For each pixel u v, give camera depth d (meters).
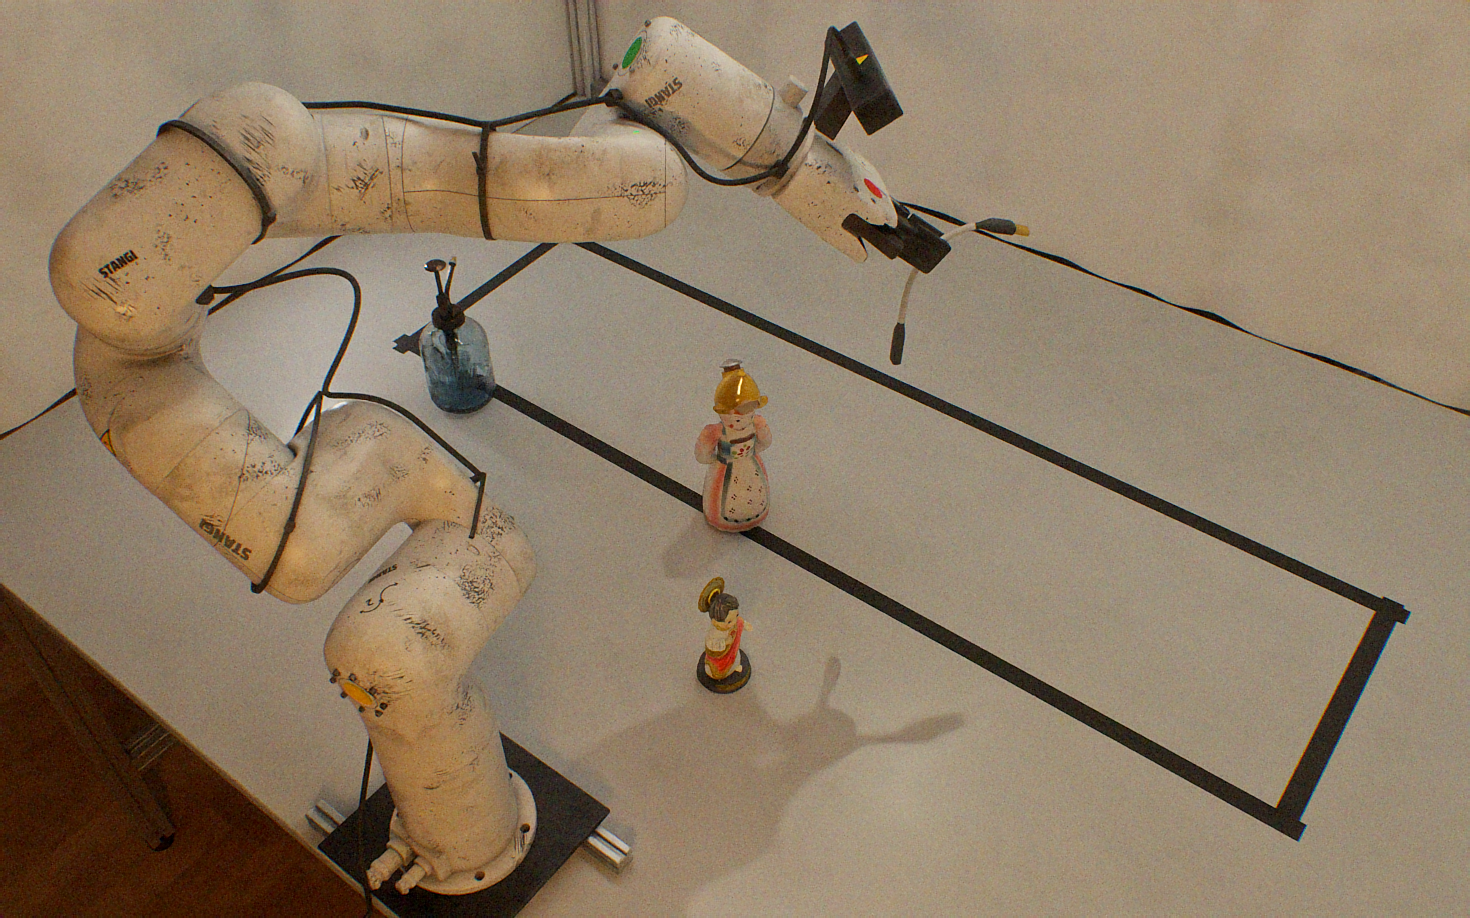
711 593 1.156
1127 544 1.340
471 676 0.963
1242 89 1.417
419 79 1.791
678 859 1.093
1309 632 1.251
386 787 1.121
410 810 0.991
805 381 1.541
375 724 0.903
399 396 1.540
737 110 0.930
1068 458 1.434
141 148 1.498
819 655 1.245
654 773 1.155
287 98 0.802
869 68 0.930
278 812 1.136
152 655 1.266
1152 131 1.515
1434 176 1.349
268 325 1.647
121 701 2.179
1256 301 1.558
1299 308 1.527
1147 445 1.446
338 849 1.079
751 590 1.307
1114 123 1.545
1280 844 1.089
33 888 1.934
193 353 0.882
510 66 1.921
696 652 1.252
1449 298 1.409
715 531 1.367
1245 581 1.299
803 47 1.773
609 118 0.937
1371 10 1.290
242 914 1.895
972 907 1.056
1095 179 1.608
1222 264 1.569
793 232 1.770
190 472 0.829
